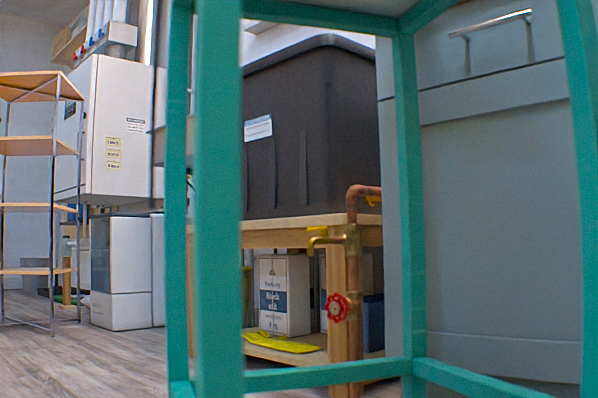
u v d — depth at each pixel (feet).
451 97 3.187
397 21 3.234
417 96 3.212
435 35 3.287
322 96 4.134
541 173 2.767
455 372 2.619
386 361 2.977
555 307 2.659
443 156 3.242
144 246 7.031
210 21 1.324
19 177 13.171
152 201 1.871
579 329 2.547
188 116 6.130
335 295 3.456
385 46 3.586
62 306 8.926
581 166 1.833
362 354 3.766
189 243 5.222
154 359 5.010
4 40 12.969
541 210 2.757
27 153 7.182
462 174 3.137
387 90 3.558
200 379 1.238
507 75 2.912
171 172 2.664
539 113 2.787
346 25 3.107
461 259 3.110
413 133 3.174
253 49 7.489
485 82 3.017
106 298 6.756
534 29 2.787
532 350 2.709
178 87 2.717
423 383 3.035
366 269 5.093
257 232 4.477
